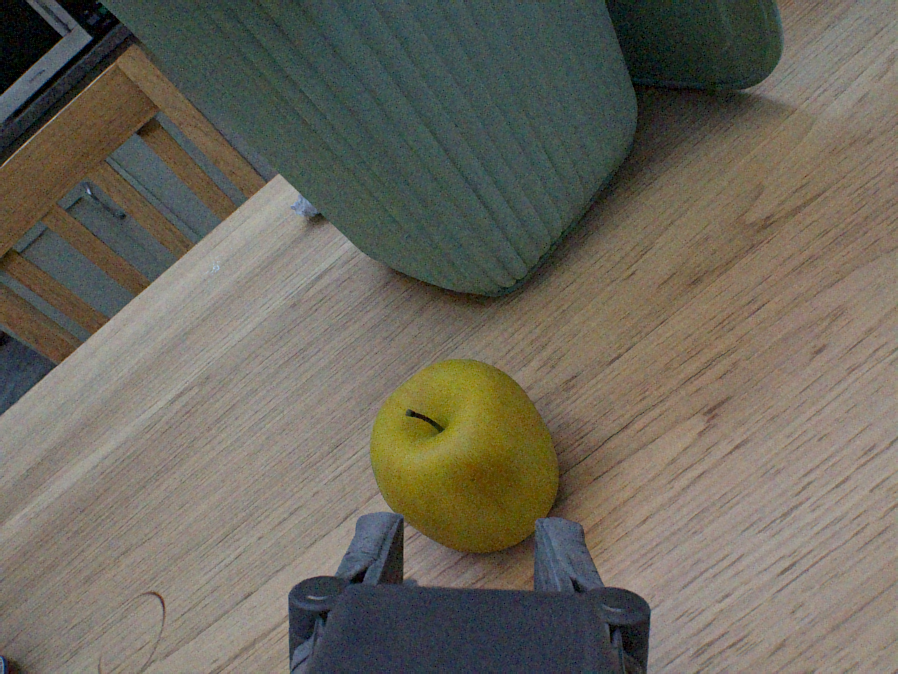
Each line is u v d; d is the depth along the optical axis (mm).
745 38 327
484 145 298
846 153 299
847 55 337
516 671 60
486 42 282
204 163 1894
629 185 371
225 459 429
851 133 304
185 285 662
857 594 194
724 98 372
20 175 823
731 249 302
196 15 243
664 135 381
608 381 296
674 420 265
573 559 157
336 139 281
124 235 1918
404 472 238
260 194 703
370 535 169
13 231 845
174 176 1883
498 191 316
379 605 71
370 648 63
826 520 212
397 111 270
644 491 254
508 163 313
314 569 325
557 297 348
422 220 315
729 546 224
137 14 284
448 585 277
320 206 387
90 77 1668
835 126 312
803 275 273
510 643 64
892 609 187
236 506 391
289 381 443
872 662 182
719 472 242
